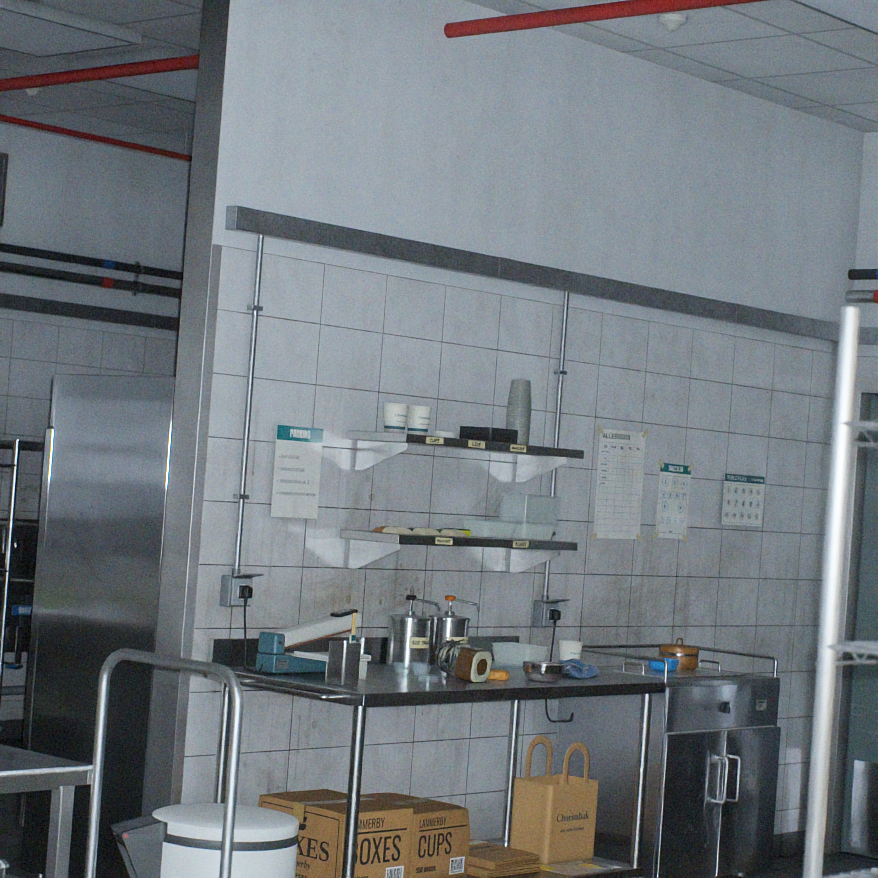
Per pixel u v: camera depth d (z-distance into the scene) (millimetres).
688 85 8396
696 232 8476
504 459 7646
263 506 6768
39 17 7934
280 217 6706
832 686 3012
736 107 8650
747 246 8749
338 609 7041
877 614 9259
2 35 8323
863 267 9357
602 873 7064
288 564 6861
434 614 7273
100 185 11420
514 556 7661
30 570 11143
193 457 6552
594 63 7945
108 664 4682
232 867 4793
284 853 4875
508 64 7577
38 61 9108
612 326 8090
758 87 8550
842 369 3021
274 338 6775
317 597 6965
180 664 4519
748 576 8849
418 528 7033
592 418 8020
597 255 8004
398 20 7145
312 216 6880
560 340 7858
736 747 7779
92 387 6907
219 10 6604
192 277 6609
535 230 7726
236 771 4397
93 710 6799
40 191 11125
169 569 6594
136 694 6662
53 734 6928
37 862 6941
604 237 8032
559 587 7911
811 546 9205
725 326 8653
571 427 7927
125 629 6718
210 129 6597
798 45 7721
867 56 7824
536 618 7780
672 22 7380
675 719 7519
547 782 7397
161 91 9324
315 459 6912
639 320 8216
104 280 11376
